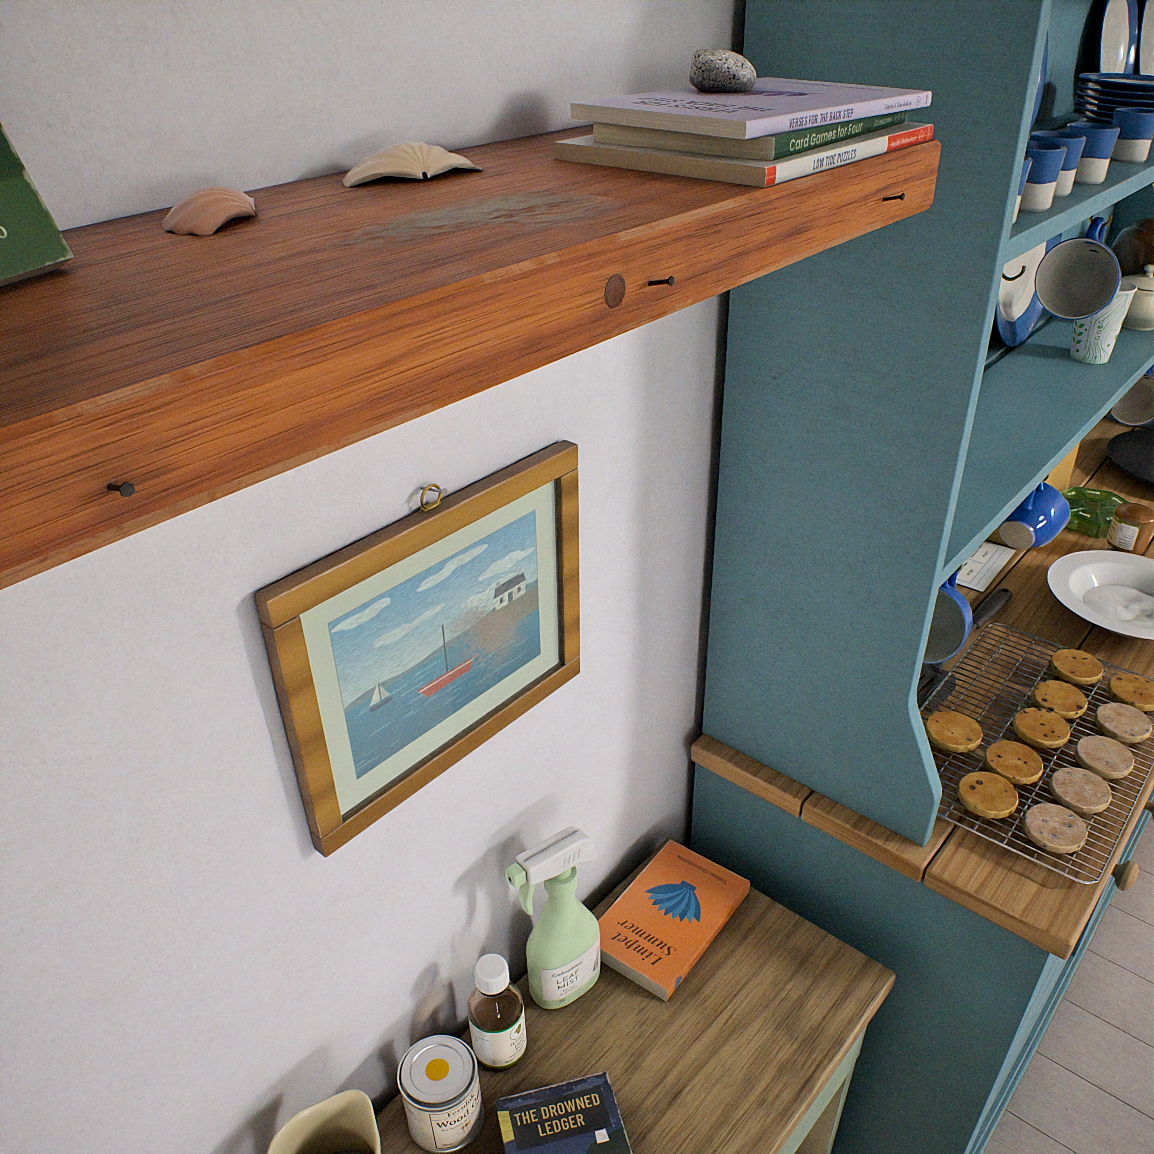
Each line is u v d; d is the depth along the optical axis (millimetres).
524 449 782
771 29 768
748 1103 928
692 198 481
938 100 707
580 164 567
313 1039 837
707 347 935
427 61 586
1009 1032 1043
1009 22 653
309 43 524
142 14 453
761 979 1045
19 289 373
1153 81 1270
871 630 956
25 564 272
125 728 587
